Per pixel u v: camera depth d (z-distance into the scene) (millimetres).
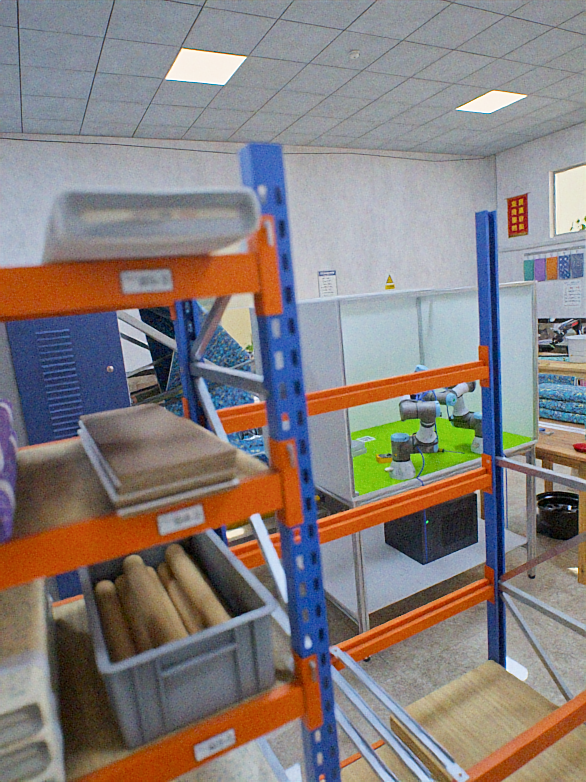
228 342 3799
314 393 1489
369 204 7719
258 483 811
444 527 2891
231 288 753
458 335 3264
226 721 834
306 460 846
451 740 1646
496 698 1796
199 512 768
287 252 788
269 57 4428
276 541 1487
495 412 1852
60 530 682
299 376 822
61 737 784
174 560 1219
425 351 3562
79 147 5841
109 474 756
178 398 3930
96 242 537
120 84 4649
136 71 4434
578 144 7292
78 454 1065
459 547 2968
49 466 995
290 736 2079
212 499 778
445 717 1739
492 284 1768
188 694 825
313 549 873
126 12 3540
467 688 1856
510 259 8661
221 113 5621
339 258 7587
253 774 1065
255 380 910
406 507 1675
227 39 4050
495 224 1707
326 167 7317
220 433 1186
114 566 1260
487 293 1729
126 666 756
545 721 1286
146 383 6459
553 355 6033
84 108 5100
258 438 3928
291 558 859
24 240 5698
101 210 540
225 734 833
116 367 2422
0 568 654
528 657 2380
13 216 5622
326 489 2520
